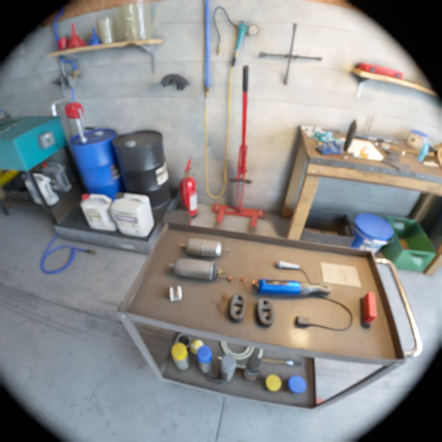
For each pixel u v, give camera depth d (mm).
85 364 1185
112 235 1815
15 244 1901
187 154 2022
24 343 1246
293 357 1102
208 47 1433
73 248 1853
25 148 1641
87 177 1916
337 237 1657
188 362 1061
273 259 758
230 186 2138
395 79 1150
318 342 547
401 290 616
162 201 2037
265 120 1694
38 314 1403
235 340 540
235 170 2021
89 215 1732
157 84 1686
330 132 1541
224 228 2048
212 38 1413
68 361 1190
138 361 1212
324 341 548
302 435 926
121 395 1075
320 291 633
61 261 1760
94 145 1730
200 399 1071
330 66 1362
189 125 1848
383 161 1197
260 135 1776
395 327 532
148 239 1745
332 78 1406
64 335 1306
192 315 611
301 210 1494
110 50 1575
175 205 2206
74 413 988
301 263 743
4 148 1591
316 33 1258
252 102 1631
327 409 1005
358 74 1226
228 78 1560
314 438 908
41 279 1621
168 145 2006
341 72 1368
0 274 1641
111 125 1992
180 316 609
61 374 1132
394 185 1203
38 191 1848
